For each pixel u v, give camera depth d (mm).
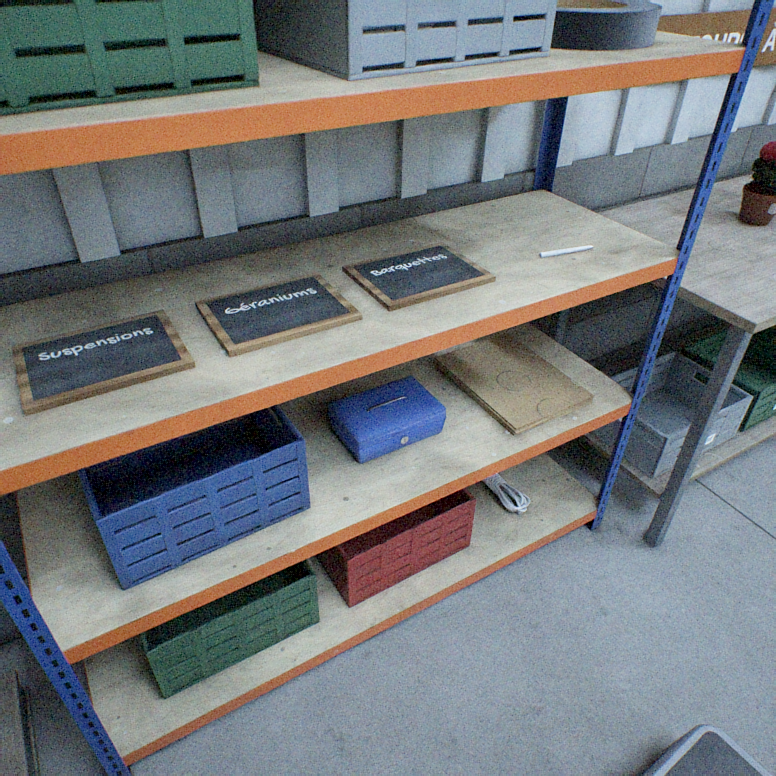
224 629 1417
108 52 725
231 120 757
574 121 1701
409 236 1487
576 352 2302
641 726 1500
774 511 2057
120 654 1525
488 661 1627
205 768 1414
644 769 1424
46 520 1318
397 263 1341
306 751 1446
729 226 1838
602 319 2275
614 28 1090
